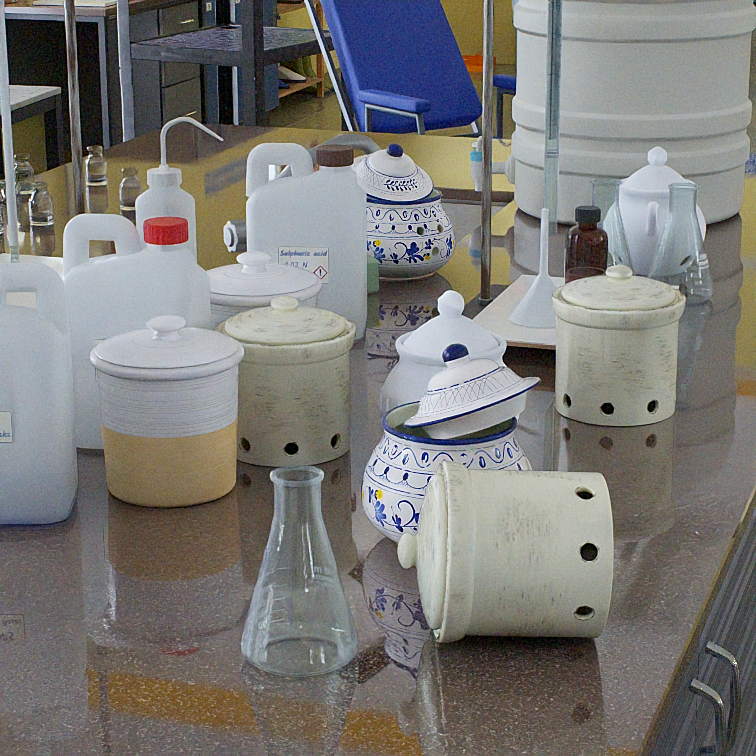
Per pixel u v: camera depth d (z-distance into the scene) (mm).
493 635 1435
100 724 1331
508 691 1376
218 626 1486
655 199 2517
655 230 2505
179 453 1714
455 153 3423
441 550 1391
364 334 2284
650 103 2746
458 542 1383
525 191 2897
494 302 2310
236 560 1614
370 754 1287
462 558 1382
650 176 2532
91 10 7055
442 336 1800
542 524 1397
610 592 1399
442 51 5948
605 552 1395
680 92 2748
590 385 1944
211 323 1953
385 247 2501
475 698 1366
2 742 1306
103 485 1790
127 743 1304
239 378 1826
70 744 1303
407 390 1800
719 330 2293
